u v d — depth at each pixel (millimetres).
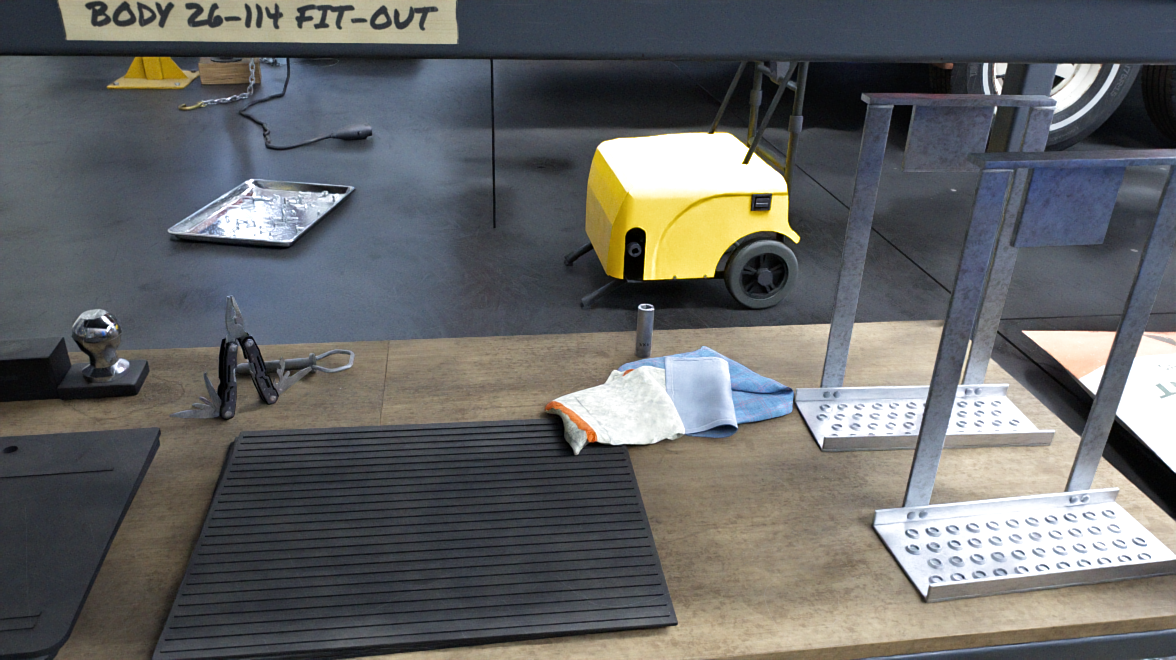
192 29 519
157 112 3410
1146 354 1601
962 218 2620
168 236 2285
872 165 1083
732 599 883
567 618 829
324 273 2110
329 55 538
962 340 901
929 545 955
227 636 798
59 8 504
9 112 3336
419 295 2018
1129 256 2388
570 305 1998
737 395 1201
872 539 972
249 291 2007
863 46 582
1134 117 3903
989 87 3089
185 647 783
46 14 505
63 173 2713
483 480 1013
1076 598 901
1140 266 902
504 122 3452
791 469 1083
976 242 852
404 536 926
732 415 1140
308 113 3475
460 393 1216
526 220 2480
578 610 839
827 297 2084
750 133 2135
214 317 1886
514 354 1320
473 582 867
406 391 1216
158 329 1829
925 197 2787
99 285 2009
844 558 943
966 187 2896
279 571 874
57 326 1826
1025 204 865
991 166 819
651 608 847
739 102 3906
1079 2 590
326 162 2905
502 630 816
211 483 1021
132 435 1073
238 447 1058
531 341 1358
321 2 523
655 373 1221
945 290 2143
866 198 1101
